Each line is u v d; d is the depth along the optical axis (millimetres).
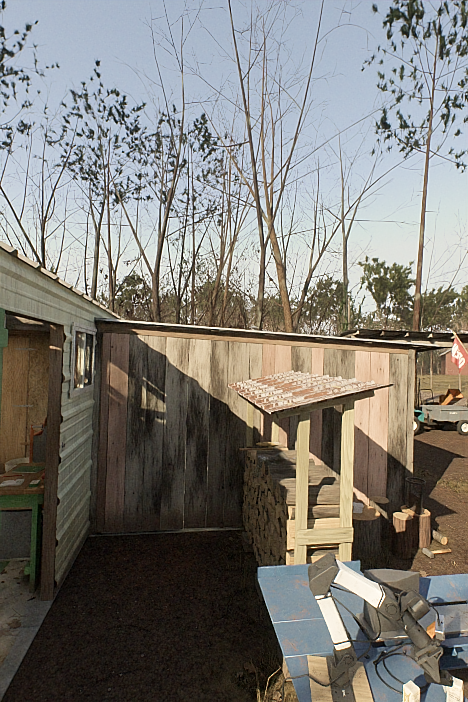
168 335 3720
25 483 2788
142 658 2149
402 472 4090
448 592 1737
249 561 3210
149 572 3004
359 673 1300
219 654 2195
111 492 3590
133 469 3626
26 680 1986
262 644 2282
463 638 1458
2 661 2093
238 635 2350
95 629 2366
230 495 3778
